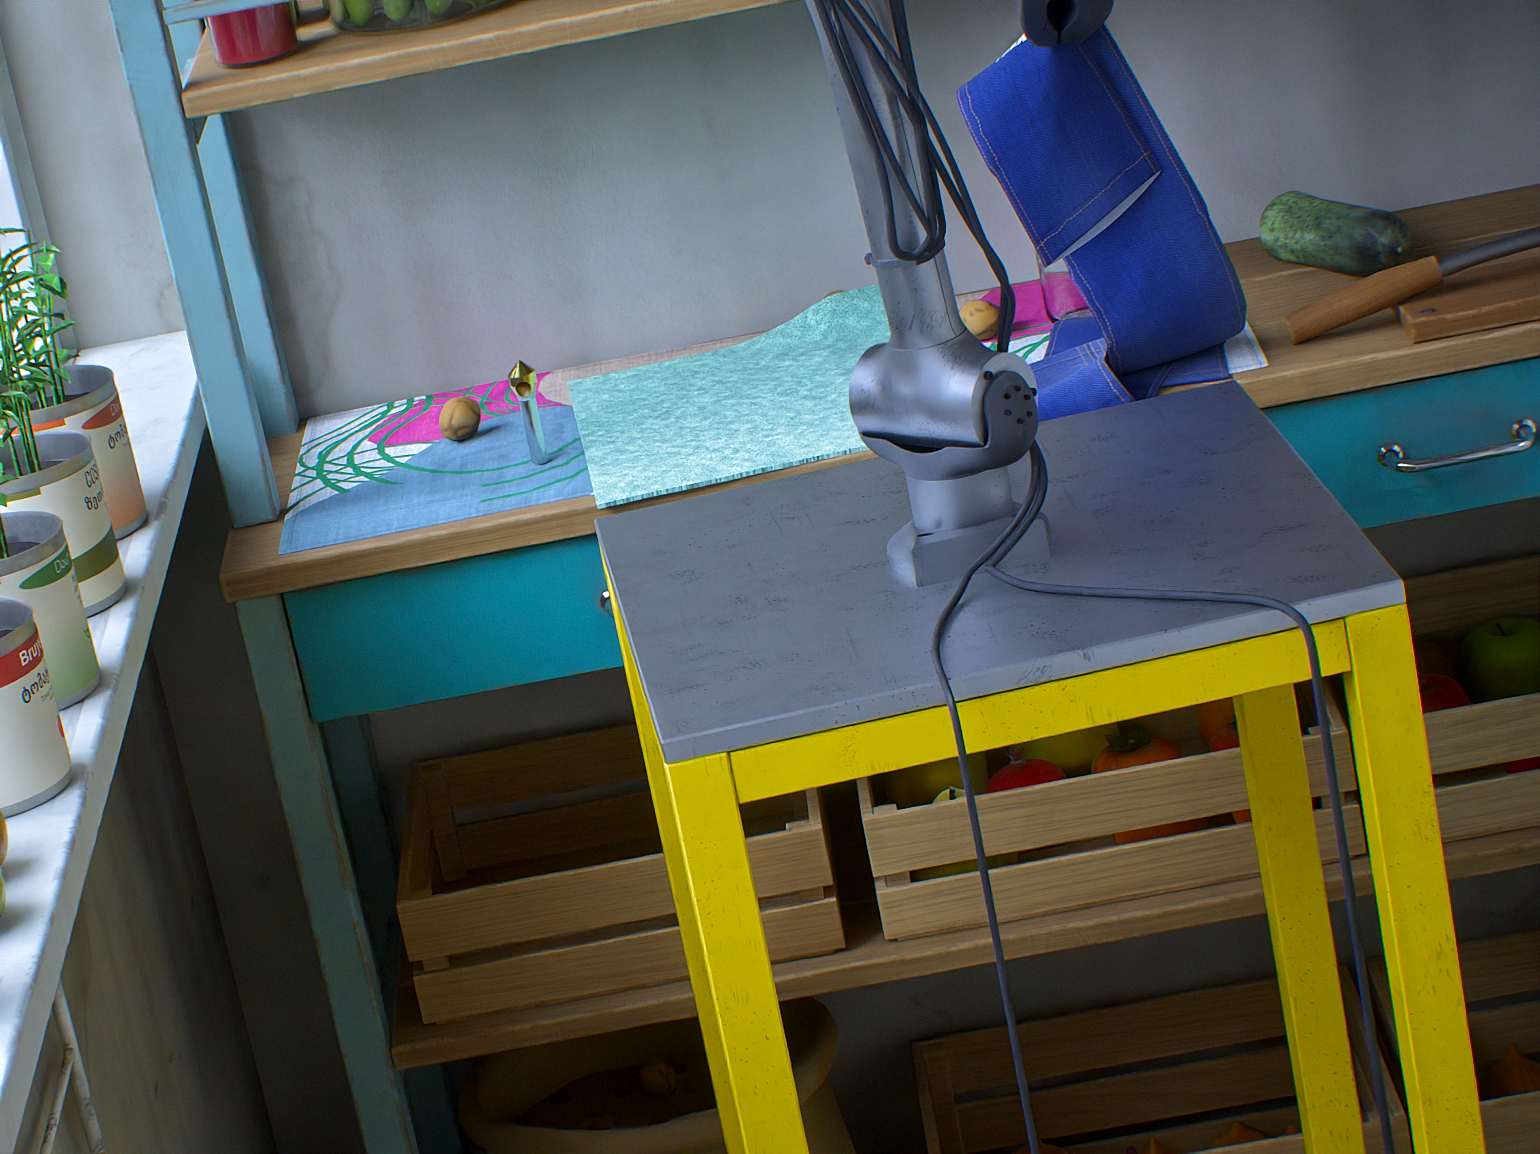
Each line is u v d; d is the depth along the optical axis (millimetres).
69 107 3472
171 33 3410
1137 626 2712
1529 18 3449
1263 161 3488
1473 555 3599
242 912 3704
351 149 3483
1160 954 3718
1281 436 2988
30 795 2586
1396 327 3221
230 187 3451
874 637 2783
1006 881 3347
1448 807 3327
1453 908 3704
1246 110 3474
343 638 3253
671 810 3147
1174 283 3167
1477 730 3306
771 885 3348
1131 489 2947
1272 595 2716
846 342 3436
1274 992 3689
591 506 3208
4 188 3459
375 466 3391
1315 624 2707
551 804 3671
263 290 3482
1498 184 3494
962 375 2822
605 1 3214
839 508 3028
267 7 3226
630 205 3499
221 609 3613
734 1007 2750
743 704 2720
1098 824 3331
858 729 2700
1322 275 3374
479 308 3527
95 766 2648
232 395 3279
